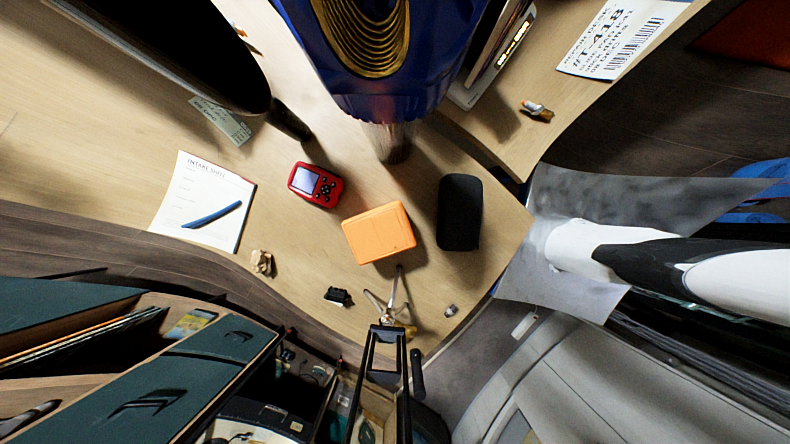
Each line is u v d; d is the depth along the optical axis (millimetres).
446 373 1304
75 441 740
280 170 321
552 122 270
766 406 1085
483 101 264
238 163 317
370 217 265
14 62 304
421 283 360
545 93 263
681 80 974
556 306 437
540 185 380
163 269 1131
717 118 1006
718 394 845
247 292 1170
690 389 863
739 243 269
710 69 973
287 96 297
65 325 949
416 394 281
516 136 274
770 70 985
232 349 927
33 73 305
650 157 1027
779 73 988
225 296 1174
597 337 999
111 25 126
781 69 984
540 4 249
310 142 313
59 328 947
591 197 386
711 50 955
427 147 318
